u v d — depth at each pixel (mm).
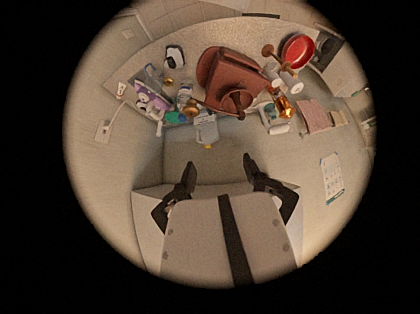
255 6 337
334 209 249
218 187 469
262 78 228
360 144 329
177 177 590
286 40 178
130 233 176
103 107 228
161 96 376
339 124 426
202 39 194
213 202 62
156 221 51
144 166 459
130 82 257
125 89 279
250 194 64
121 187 261
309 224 281
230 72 206
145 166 467
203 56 244
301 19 321
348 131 430
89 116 160
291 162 502
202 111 573
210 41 204
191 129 725
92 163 156
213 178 557
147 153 512
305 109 545
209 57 251
